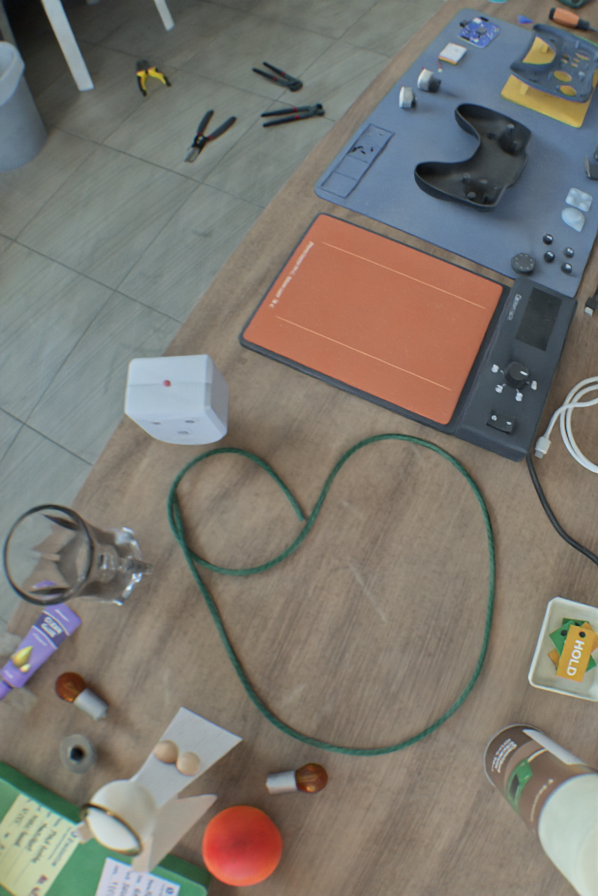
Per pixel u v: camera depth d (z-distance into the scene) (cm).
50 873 28.7
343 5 182.2
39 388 113.2
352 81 165.7
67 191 133.6
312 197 54.7
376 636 40.7
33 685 34.0
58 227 129.1
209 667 37.5
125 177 138.3
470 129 59.2
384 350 48.6
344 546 42.8
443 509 45.3
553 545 45.7
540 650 42.1
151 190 138.1
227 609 39.4
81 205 132.7
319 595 41.1
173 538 40.5
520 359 47.8
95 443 111.5
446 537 44.5
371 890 33.1
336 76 165.6
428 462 46.6
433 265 52.8
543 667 41.6
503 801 37.2
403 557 43.3
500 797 37.3
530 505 46.7
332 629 40.3
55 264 125.1
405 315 50.2
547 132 63.9
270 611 39.9
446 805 36.5
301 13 176.9
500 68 67.5
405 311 50.4
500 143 60.6
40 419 110.7
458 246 55.0
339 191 55.2
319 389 47.3
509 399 46.2
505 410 45.8
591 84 64.2
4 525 100.6
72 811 30.0
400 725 38.4
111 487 41.0
